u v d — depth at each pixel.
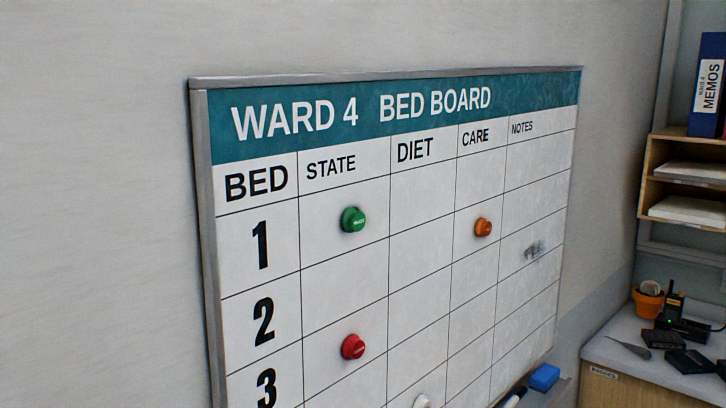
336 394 0.849
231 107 0.617
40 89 0.484
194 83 0.578
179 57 0.576
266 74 0.664
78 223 0.528
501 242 1.190
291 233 0.719
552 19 1.224
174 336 0.630
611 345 1.813
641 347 1.757
